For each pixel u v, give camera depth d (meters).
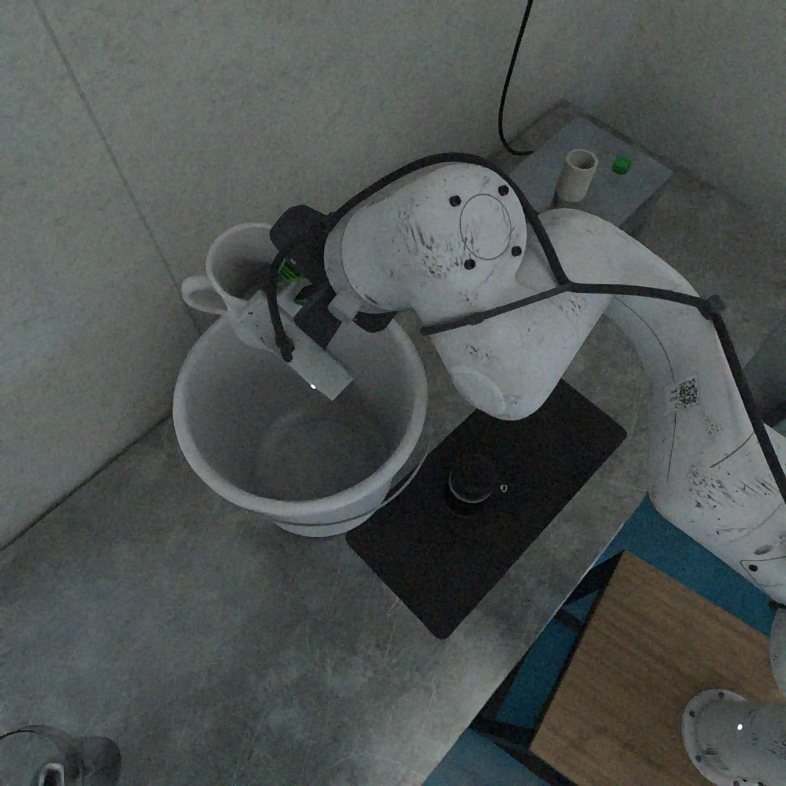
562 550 0.903
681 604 0.946
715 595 1.603
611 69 1.409
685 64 1.285
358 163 0.959
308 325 0.420
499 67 1.096
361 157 0.955
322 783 0.760
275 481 0.933
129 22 0.552
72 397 0.811
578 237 0.361
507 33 1.043
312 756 0.773
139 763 0.765
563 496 0.938
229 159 0.750
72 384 0.796
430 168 1.143
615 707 0.878
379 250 0.347
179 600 0.856
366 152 0.957
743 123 1.281
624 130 1.490
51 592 0.857
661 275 0.368
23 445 0.800
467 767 1.409
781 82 1.180
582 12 1.201
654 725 0.868
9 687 0.801
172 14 0.578
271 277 0.379
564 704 0.878
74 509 0.912
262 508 0.639
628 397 1.025
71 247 0.659
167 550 0.888
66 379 0.781
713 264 1.163
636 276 0.375
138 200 0.686
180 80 0.629
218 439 0.794
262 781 0.760
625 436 0.988
